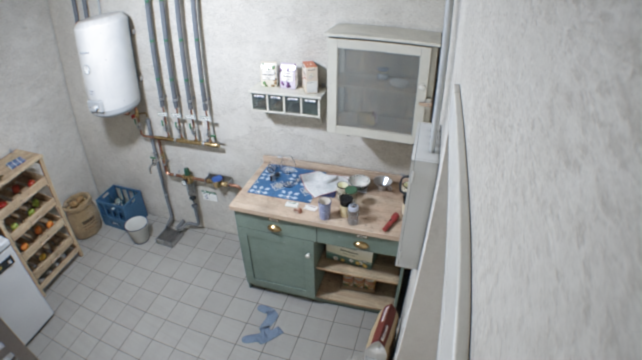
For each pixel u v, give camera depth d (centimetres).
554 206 17.4
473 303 33.2
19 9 247.6
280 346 256.0
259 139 289.5
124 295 286.6
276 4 229.3
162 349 247.0
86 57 235.7
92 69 240.8
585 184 13.9
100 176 372.9
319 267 268.5
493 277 27.9
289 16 231.7
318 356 249.5
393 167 270.7
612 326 9.5
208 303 286.3
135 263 318.6
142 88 294.1
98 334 250.6
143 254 328.9
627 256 9.5
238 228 264.1
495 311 24.9
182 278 307.2
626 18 10.7
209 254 332.6
